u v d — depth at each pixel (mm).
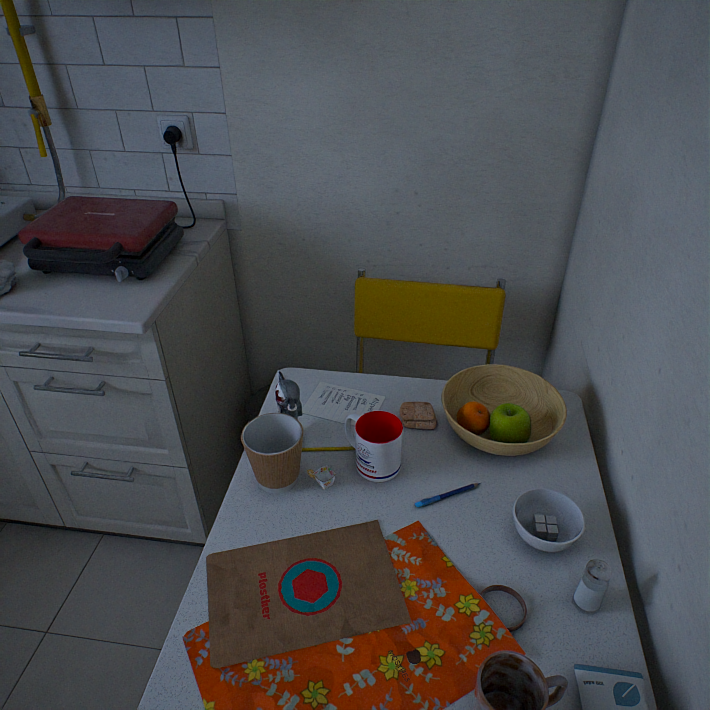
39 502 1685
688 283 798
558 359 1559
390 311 1519
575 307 1419
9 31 1358
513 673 723
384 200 1522
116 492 1605
